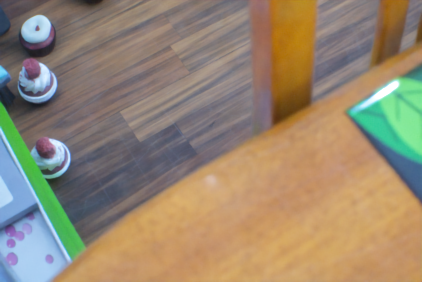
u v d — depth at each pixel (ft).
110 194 4.150
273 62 1.621
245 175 1.549
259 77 1.722
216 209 1.511
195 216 1.502
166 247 1.469
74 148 4.277
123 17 4.728
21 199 3.105
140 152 4.281
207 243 1.476
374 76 1.678
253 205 1.518
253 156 1.571
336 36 4.720
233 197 1.525
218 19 4.747
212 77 4.538
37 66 4.186
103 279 1.432
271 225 1.499
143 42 4.642
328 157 1.576
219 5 4.801
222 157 1.580
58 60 4.557
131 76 4.521
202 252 1.467
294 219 1.507
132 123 4.368
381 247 1.484
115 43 4.631
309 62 1.701
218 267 1.453
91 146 4.287
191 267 1.451
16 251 3.081
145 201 4.139
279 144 1.586
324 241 1.486
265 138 1.595
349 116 1.623
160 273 1.443
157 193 4.164
